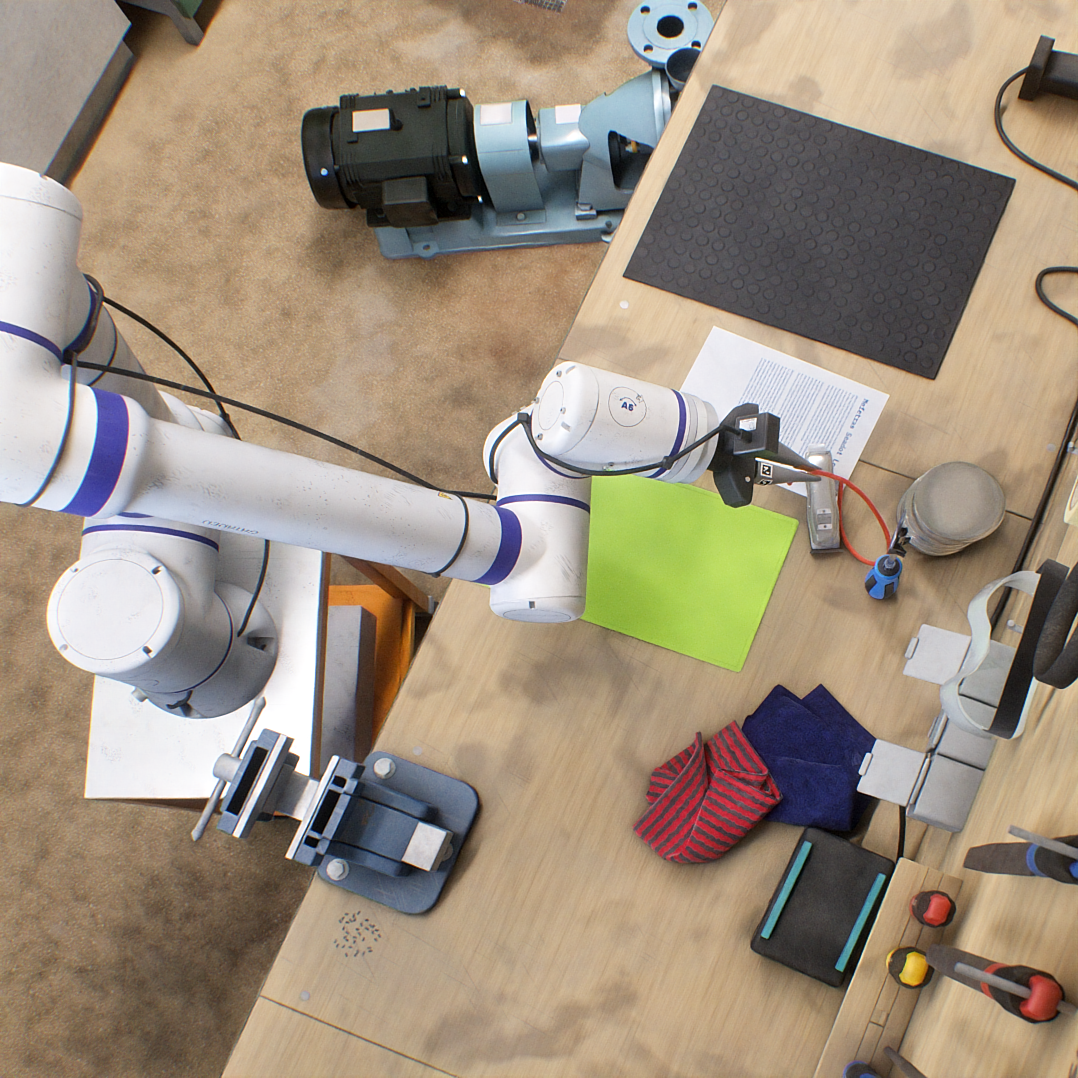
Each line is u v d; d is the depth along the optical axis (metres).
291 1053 1.539
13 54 2.426
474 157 2.535
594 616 1.631
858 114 1.762
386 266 2.725
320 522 1.232
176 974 2.445
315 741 1.825
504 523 1.372
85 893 2.482
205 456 1.152
